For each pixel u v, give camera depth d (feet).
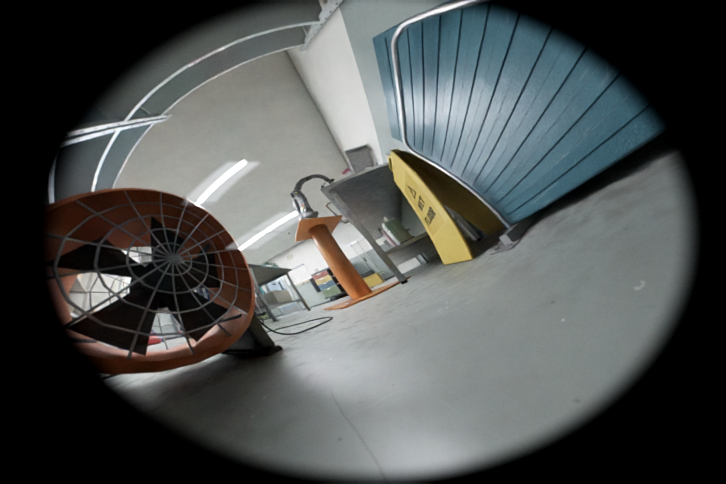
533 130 0.231
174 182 2.534
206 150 2.621
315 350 0.407
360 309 1.377
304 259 14.253
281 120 3.435
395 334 0.398
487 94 0.228
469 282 0.607
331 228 4.211
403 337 0.347
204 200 4.604
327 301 12.317
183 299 0.320
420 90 0.476
